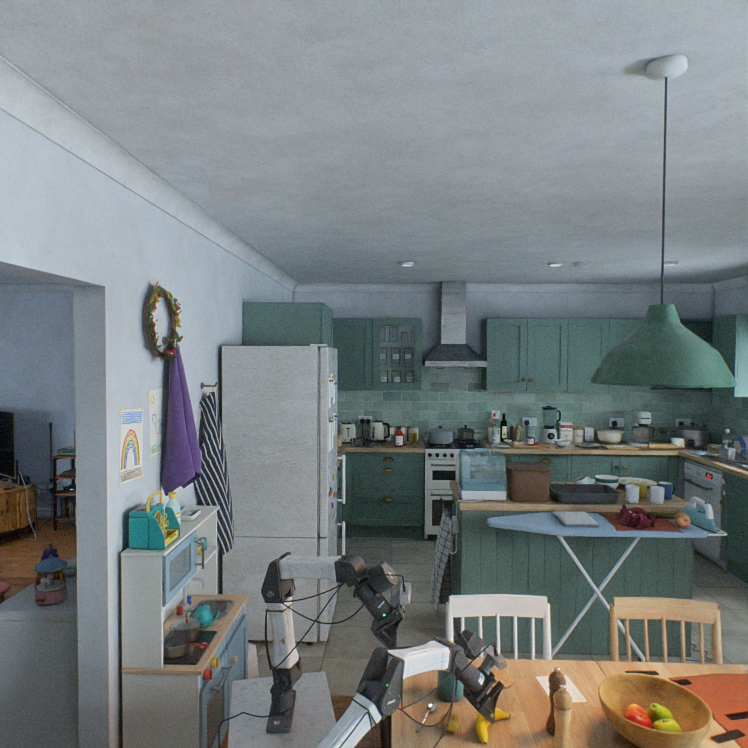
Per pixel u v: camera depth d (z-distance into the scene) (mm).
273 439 3575
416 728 1646
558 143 2082
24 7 1279
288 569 1703
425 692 1822
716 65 1520
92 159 2084
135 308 2454
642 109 1793
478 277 5650
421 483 5653
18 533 5868
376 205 2955
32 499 5815
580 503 3534
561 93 1686
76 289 2202
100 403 2211
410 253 4339
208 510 2922
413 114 1837
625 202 2875
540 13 1293
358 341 5895
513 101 1740
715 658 2173
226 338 3786
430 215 3160
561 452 5554
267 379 3566
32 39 1409
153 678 2307
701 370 1386
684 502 3569
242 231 3592
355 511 5686
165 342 2754
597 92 1679
